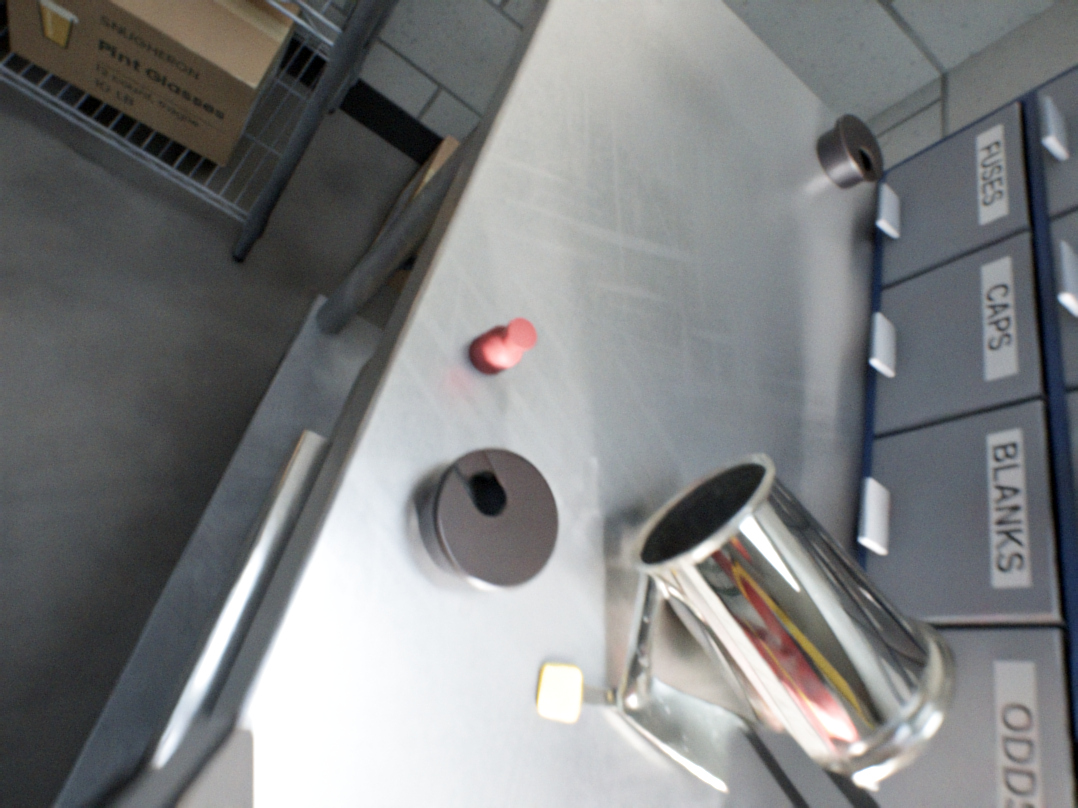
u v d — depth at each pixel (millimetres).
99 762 761
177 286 1151
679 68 495
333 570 274
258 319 1212
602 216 411
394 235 809
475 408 329
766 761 89
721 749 329
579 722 317
